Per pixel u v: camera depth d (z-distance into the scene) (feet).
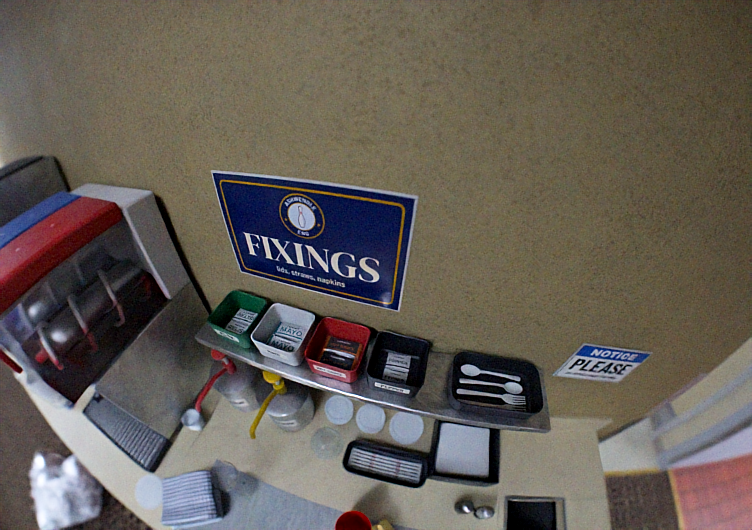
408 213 1.354
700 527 2.132
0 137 2.057
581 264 1.286
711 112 0.631
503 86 0.908
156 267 1.811
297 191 1.427
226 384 2.186
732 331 1.186
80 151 1.691
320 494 1.938
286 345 1.903
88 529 1.982
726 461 3.059
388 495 1.983
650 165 0.882
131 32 0.968
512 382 1.795
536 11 0.696
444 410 1.656
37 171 1.628
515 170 1.104
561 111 0.897
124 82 1.189
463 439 2.330
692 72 0.585
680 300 1.209
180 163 1.512
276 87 1.107
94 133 1.514
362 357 1.756
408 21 0.837
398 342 1.935
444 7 0.776
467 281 1.550
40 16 0.813
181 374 2.189
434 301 1.712
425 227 1.401
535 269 1.384
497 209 1.239
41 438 2.801
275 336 1.964
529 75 0.853
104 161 1.686
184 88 1.174
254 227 1.673
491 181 1.165
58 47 1.020
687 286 1.140
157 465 1.772
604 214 1.090
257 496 1.821
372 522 1.769
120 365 1.493
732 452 2.823
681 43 0.543
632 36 0.619
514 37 0.781
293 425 2.278
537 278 1.415
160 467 1.789
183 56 1.054
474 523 1.758
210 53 1.034
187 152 1.445
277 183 1.424
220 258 2.009
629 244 1.132
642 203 0.992
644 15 0.550
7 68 1.152
